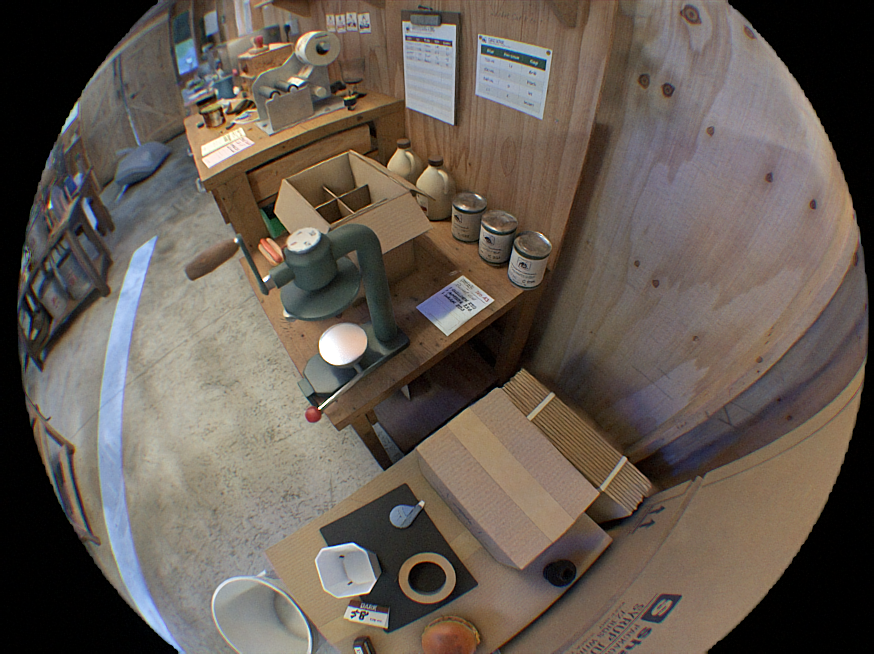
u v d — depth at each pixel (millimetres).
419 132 976
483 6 529
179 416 1217
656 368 854
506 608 542
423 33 680
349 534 640
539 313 1178
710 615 168
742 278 525
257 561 903
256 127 873
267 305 803
